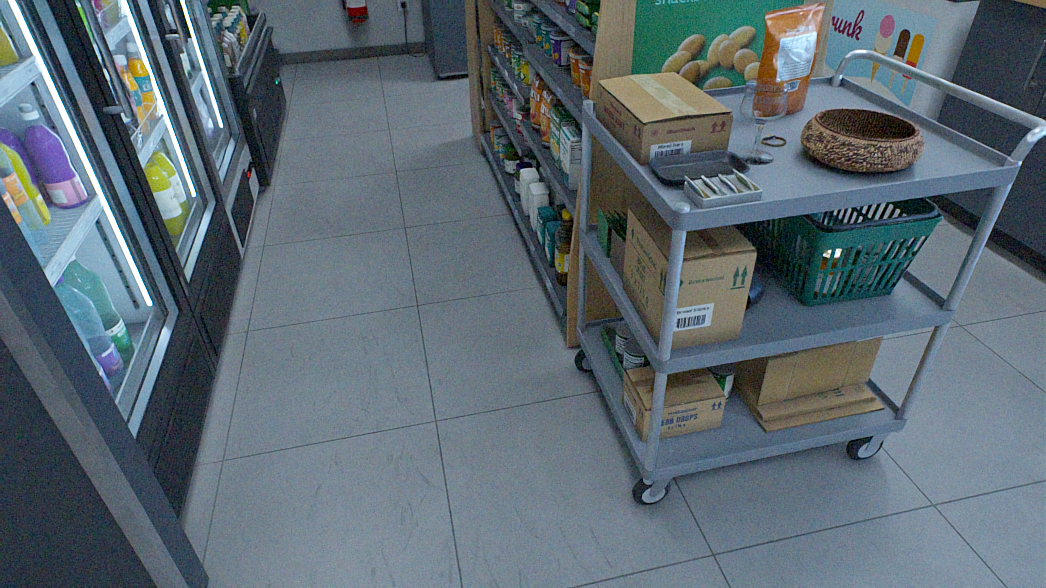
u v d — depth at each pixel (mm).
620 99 1454
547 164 2247
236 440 1921
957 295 1468
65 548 1251
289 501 1741
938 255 2625
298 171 3430
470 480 1780
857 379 1779
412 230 2898
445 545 1622
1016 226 2505
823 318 1512
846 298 1554
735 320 1425
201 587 1515
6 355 1004
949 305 1488
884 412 1743
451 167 3425
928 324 1497
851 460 1805
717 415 1684
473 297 2473
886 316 1512
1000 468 1774
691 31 1684
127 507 1225
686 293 1352
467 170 3390
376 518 1691
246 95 2946
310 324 2363
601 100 1559
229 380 2132
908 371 2086
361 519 1689
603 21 1620
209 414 2010
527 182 2602
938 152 1400
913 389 1637
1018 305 2349
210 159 2398
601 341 2008
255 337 2310
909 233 1445
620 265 1648
